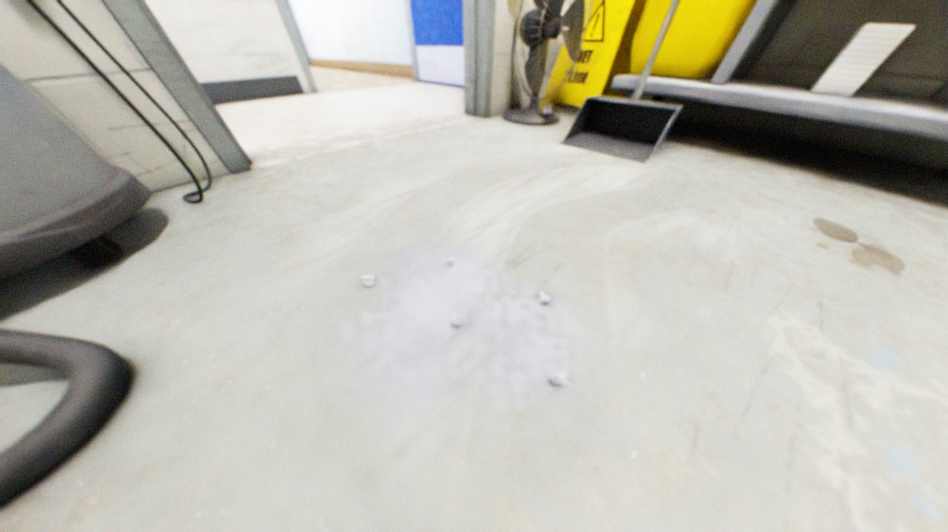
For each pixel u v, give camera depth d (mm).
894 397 213
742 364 238
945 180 606
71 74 374
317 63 3470
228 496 166
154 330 263
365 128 885
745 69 794
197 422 199
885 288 314
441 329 266
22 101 263
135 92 426
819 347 251
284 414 205
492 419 203
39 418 198
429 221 425
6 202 246
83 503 161
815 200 500
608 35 858
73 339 210
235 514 160
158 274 328
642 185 539
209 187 518
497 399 215
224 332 262
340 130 867
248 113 1104
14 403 206
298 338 258
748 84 673
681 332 265
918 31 583
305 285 314
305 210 453
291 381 225
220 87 1257
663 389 221
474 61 882
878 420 200
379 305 290
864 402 211
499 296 301
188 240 385
